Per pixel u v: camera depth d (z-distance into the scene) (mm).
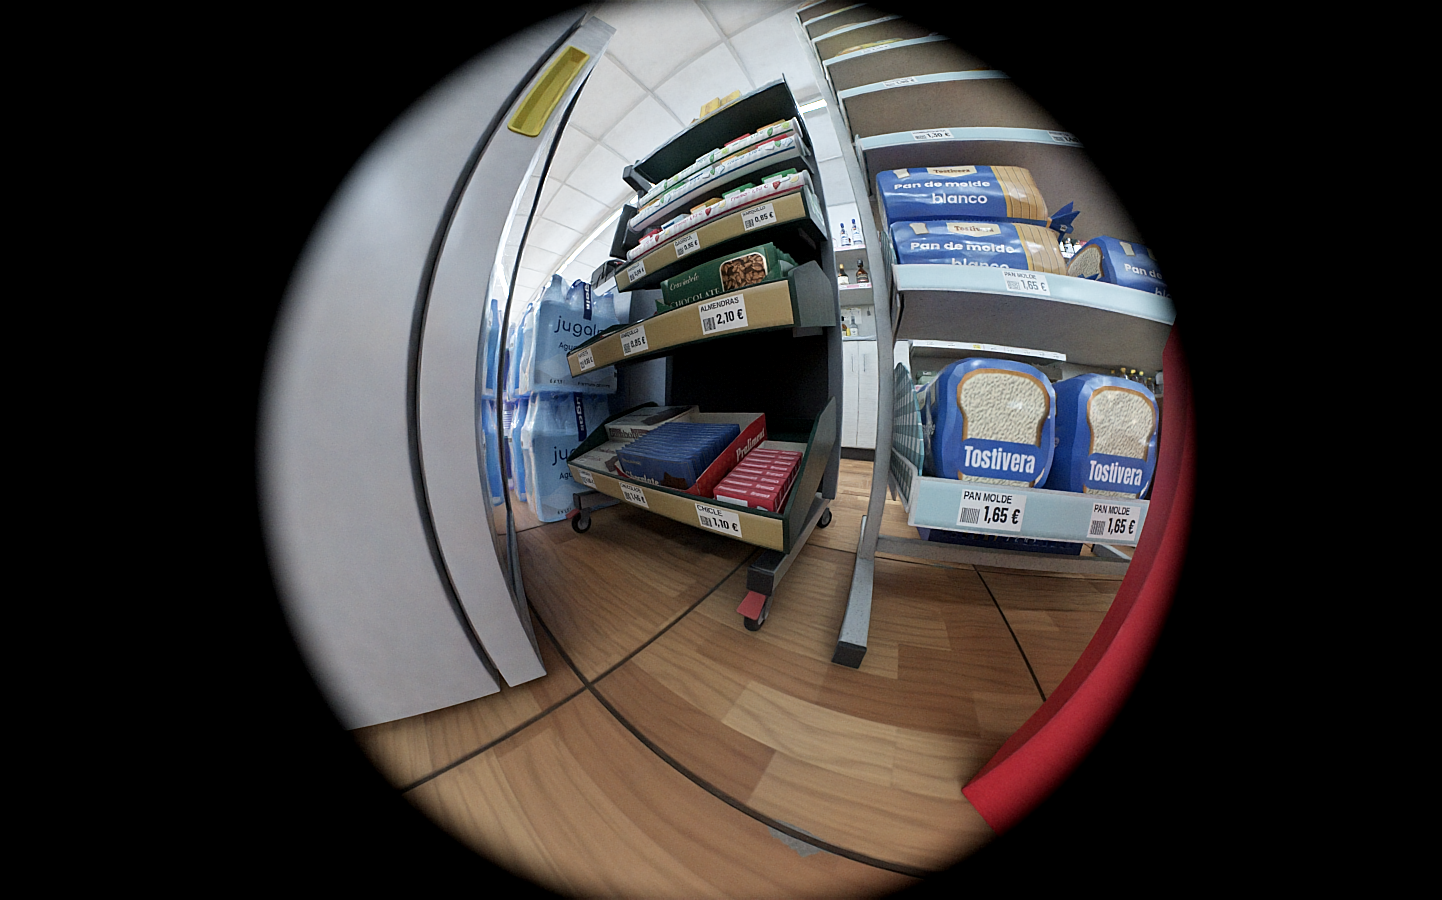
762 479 277
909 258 201
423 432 89
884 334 307
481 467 131
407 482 82
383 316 55
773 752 112
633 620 268
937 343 1210
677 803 70
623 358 359
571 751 92
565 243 2114
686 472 290
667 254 415
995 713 78
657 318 293
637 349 336
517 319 3910
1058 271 93
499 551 147
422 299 76
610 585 334
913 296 225
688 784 85
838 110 216
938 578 310
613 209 1737
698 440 336
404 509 80
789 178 280
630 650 218
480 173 64
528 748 81
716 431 354
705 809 67
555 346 485
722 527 282
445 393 98
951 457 144
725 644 240
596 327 573
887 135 144
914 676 156
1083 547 222
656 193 459
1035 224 96
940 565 345
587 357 410
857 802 59
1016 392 108
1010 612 182
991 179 102
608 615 269
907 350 1337
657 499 331
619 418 573
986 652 145
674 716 146
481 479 126
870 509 348
